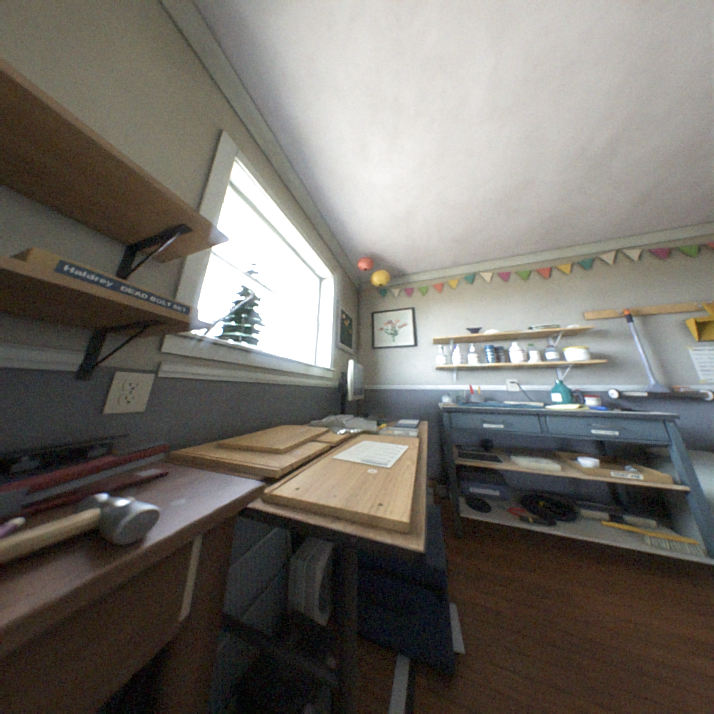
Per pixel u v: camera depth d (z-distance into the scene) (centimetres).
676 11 62.9
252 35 68.1
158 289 53.6
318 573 64.9
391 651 60.6
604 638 64.6
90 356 41.6
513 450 141.1
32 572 14.1
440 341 174.3
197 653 21.0
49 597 12.5
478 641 63.4
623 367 138.5
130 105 51.2
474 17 64.3
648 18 64.1
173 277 57.1
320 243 147.0
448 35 67.6
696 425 121.3
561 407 114.2
